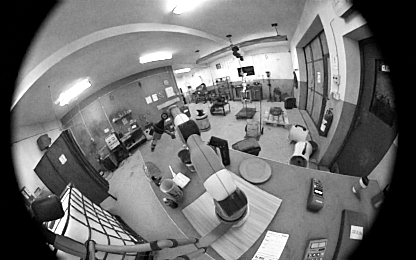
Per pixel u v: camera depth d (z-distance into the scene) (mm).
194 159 208
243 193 169
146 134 1220
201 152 209
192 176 535
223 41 2217
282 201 230
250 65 3941
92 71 771
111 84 2084
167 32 1033
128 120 2948
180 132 244
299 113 2212
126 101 2750
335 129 368
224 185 170
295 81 2264
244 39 2169
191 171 574
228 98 5818
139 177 1745
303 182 234
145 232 603
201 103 7155
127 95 2728
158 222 806
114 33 388
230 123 3008
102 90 1847
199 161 201
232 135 2393
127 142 2997
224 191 166
